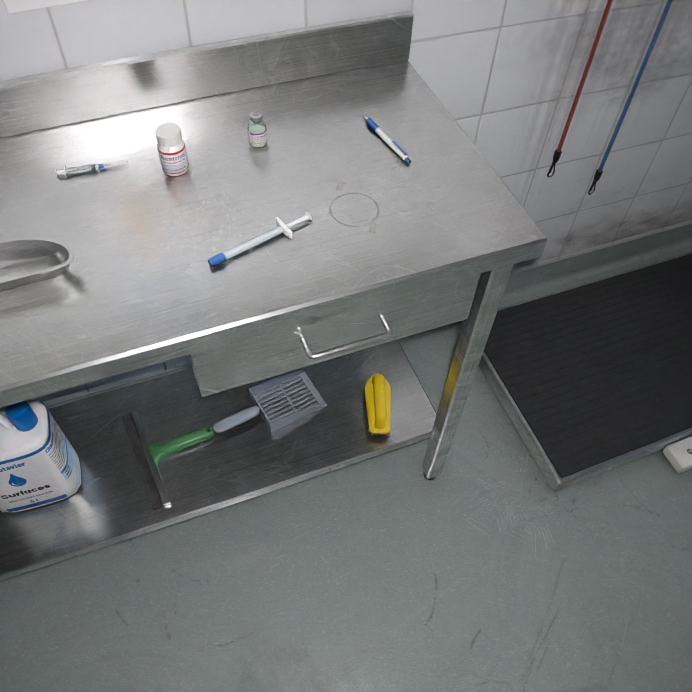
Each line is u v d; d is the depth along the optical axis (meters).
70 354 0.813
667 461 1.739
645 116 1.632
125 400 1.558
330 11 1.114
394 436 1.529
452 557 1.568
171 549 1.553
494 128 1.475
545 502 1.659
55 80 1.016
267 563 1.543
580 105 1.517
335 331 1.000
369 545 1.578
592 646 1.458
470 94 1.372
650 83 1.544
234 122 1.100
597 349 1.862
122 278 0.889
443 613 1.491
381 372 1.633
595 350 1.860
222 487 1.439
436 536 1.597
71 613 1.457
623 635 1.473
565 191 1.753
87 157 1.035
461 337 1.216
